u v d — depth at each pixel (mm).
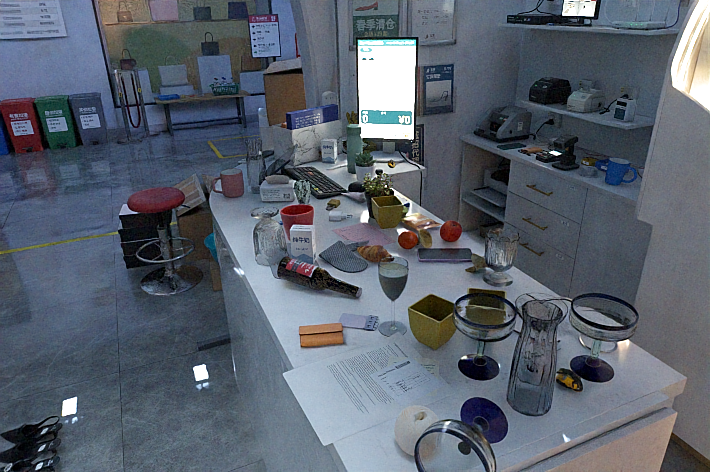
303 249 1473
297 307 1292
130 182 5064
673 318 1868
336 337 1151
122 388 2367
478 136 3294
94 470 1955
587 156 2846
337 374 1058
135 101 6971
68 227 4078
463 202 3523
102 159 5826
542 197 2758
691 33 1674
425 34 2996
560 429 914
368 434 913
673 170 1761
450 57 3130
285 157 2193
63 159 5858
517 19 2962
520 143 3083
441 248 1555
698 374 1819
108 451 2036
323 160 2412
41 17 6010
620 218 2328
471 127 3387
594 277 2533
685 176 1727
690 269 1773
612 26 2439
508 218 3050
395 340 1153
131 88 6893
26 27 5989
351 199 1974
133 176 5237
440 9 2975
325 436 910
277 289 1374
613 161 2430
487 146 3091
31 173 5398
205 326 2803
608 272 2448
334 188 2042
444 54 3106
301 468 1216
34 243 3818
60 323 2857
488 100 3361
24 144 6121
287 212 1660
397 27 2911
